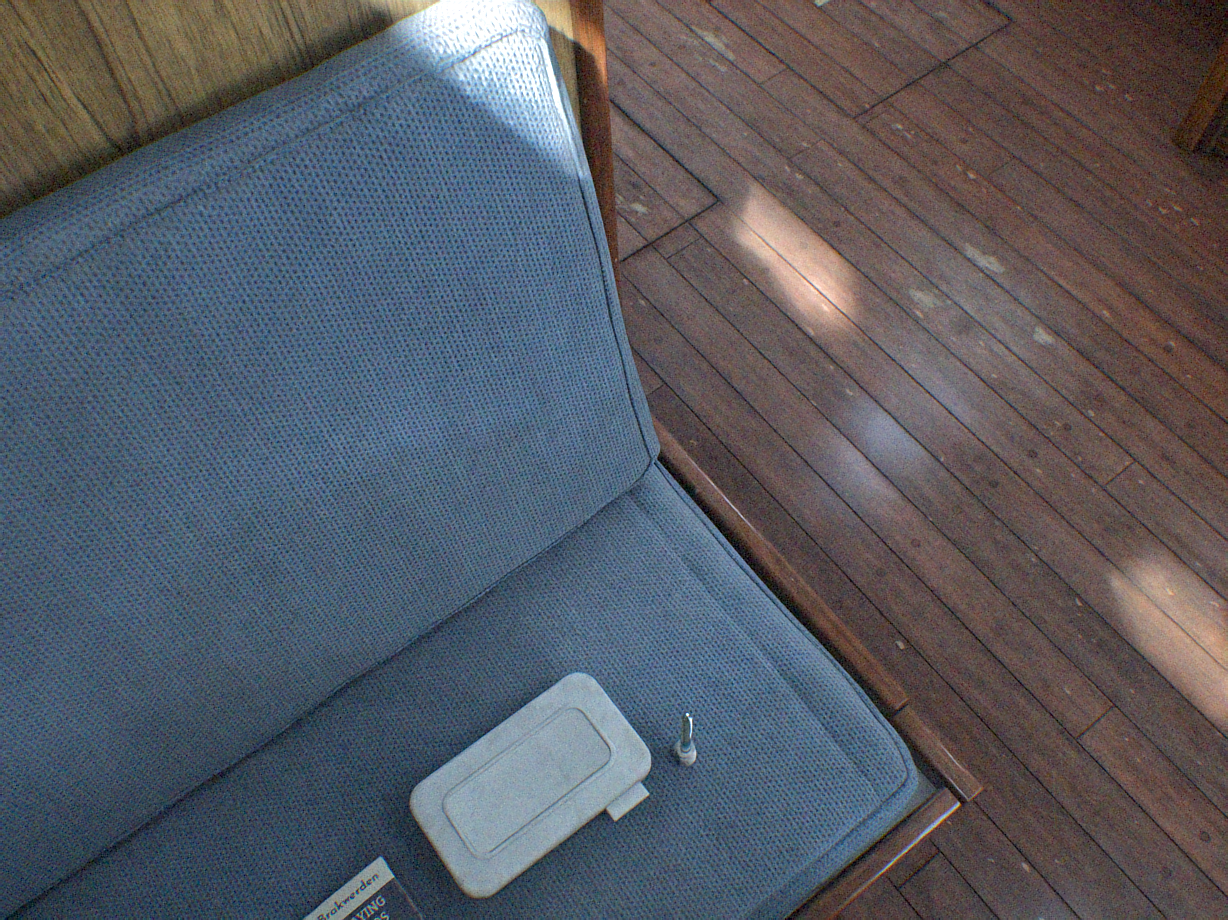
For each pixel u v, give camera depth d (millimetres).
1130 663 1291
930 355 1522
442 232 613
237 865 749
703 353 1542
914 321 1552
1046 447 1441
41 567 583
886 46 1835
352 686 811
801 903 823
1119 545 1367
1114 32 1828
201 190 531
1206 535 1367
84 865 751
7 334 510
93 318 529
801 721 784
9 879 687
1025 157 1696
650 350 1549
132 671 653
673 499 883
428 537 735
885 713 860
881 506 1411
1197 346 1508
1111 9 1856
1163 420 1452
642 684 801
